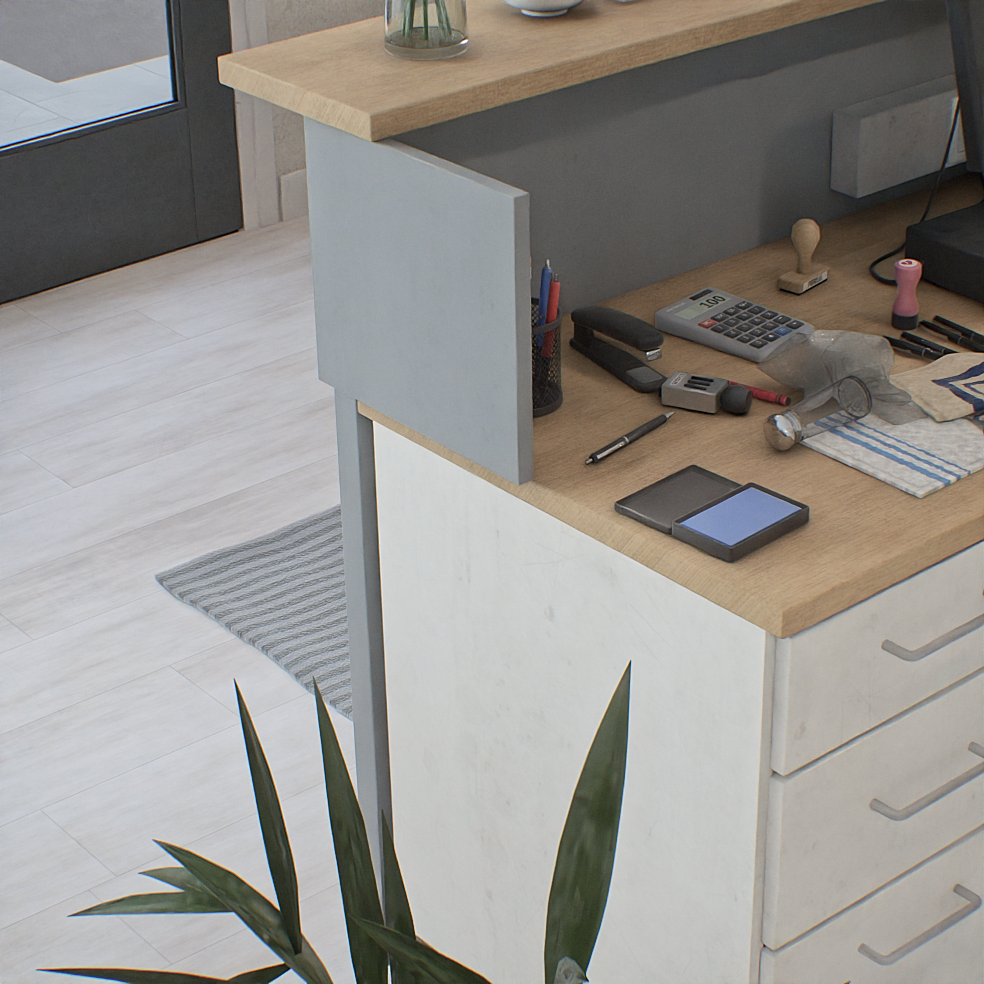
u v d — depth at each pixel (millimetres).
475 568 2352
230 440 4025
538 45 2383
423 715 2520
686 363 2448
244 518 3772
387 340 2304
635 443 2285
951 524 2124
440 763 2524
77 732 3224
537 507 2227
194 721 3245
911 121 2772
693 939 2257
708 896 2215
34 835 3009
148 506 3816
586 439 2295
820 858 2176
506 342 2151
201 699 3295
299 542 3683
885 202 2857
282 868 1329
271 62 2352
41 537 3729
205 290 4622
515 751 2400
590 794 1276
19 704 3290
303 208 4968
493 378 2185
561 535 2220
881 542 2097
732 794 2136
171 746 3190
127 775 3129
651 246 2624
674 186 2614
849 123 2727
